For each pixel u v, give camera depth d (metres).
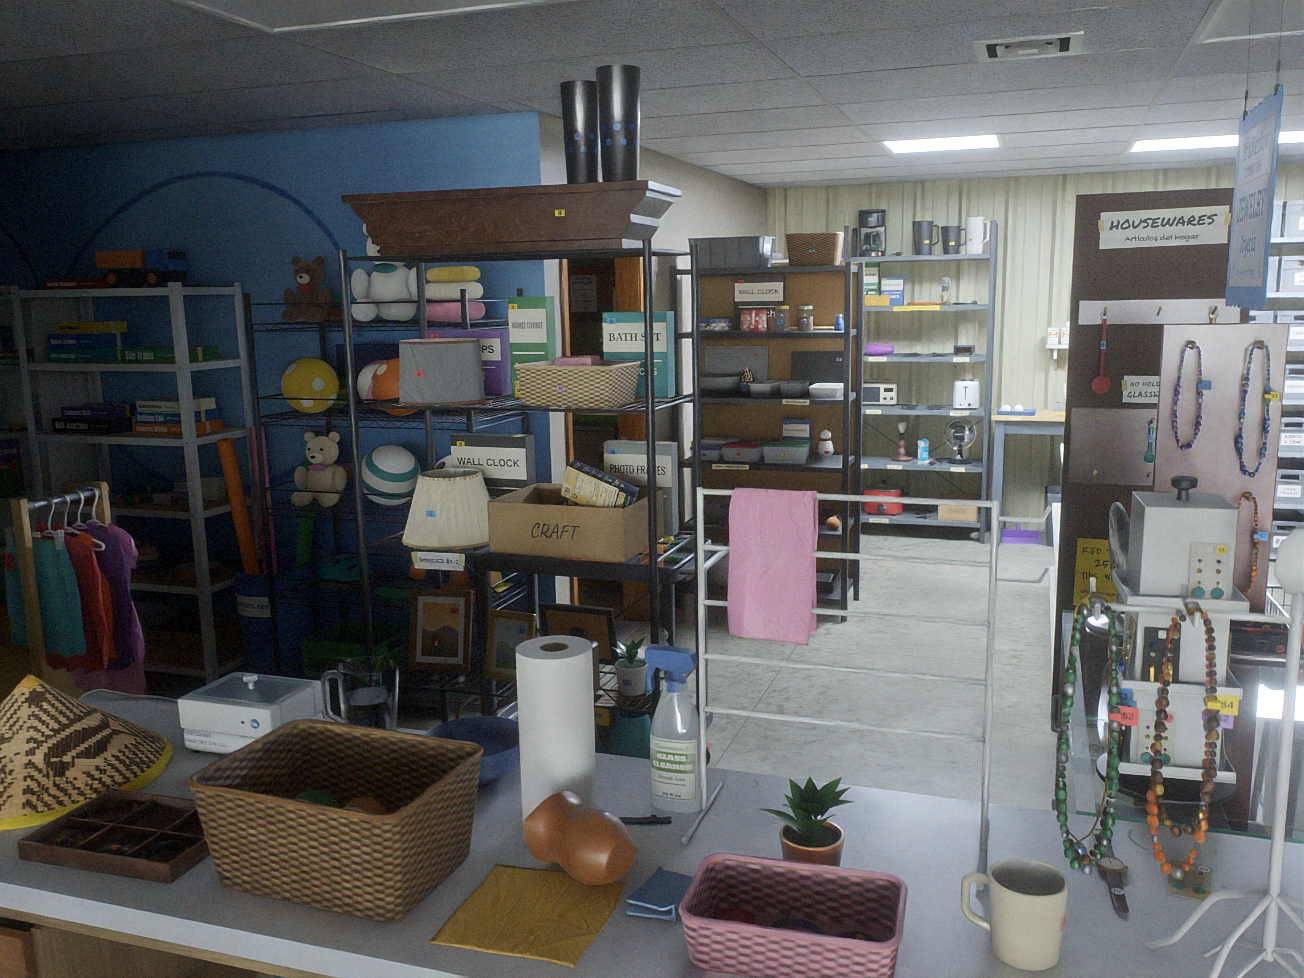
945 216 7.595
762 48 3.301
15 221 5.307
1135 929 1.397
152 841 1.631
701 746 1.696
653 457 2.906
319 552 5.068
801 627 1.600
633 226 2.931
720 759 4.104
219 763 1.554
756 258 5.682
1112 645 1.168
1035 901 1.290
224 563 5.259
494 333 3.369
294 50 3.233
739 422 6.216
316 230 4.776
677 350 5.824
